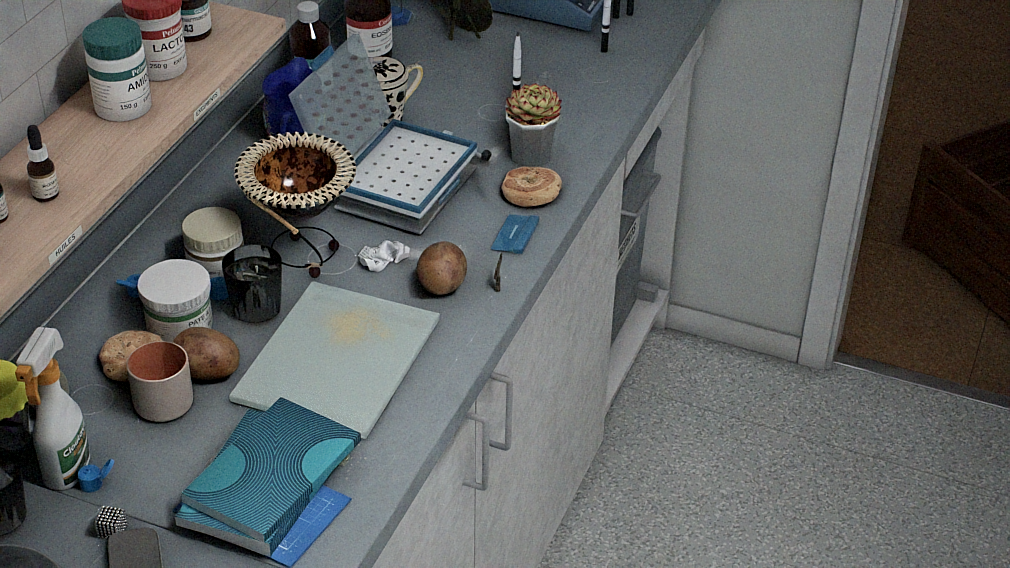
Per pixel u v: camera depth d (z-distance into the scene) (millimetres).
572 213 2528
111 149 2128
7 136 2135
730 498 3291
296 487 2010
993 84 4490
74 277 2360
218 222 2384
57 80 2209
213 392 2211
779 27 3131
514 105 2559
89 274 2396
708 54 3229
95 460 2111
